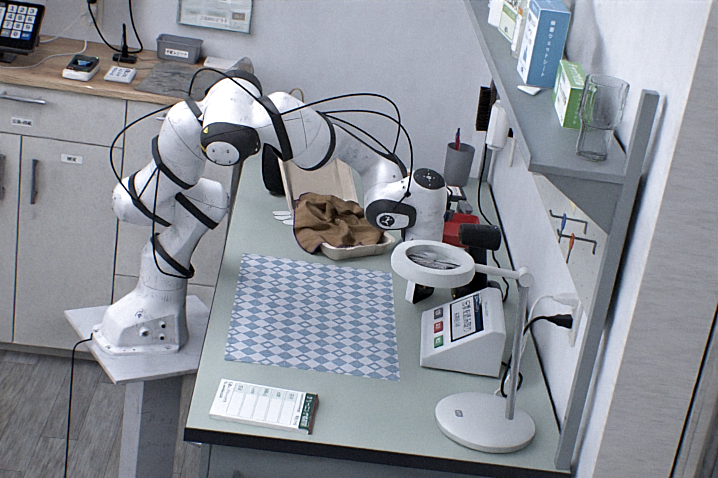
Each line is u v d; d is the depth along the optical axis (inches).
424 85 165.21
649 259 81.66
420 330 110.25
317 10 161.21
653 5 88.53
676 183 79.64
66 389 155.04
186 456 145.66
